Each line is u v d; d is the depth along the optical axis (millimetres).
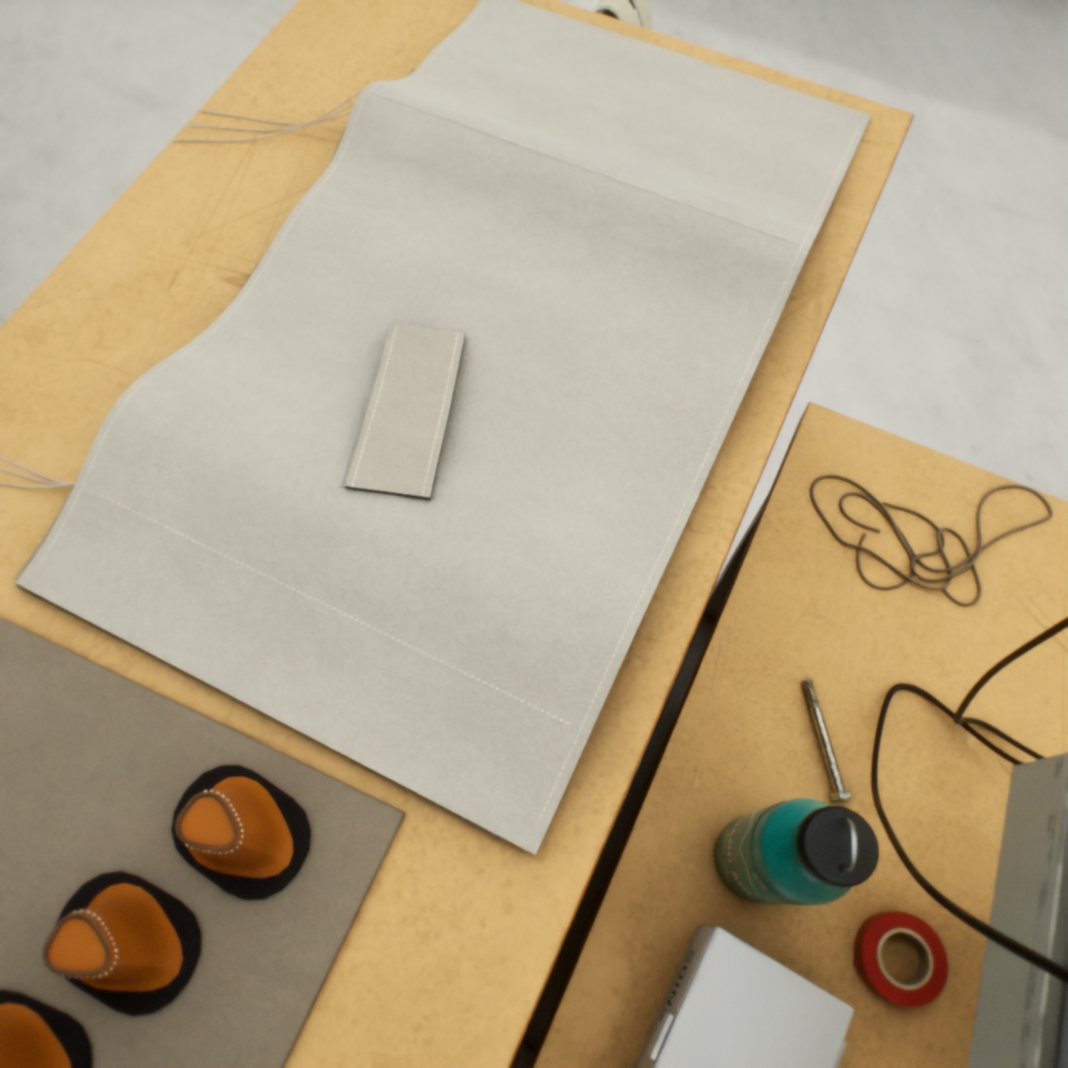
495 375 487
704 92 597
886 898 688
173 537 438
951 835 708
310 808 400
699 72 606
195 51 2218
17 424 491
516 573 413
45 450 484
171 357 477
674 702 1339
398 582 416
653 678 429
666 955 671
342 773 410
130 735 414
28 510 468
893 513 829
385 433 451
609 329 491
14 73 2185
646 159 556
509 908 385
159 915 377
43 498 471
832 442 862
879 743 712
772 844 546
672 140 567
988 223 1971
